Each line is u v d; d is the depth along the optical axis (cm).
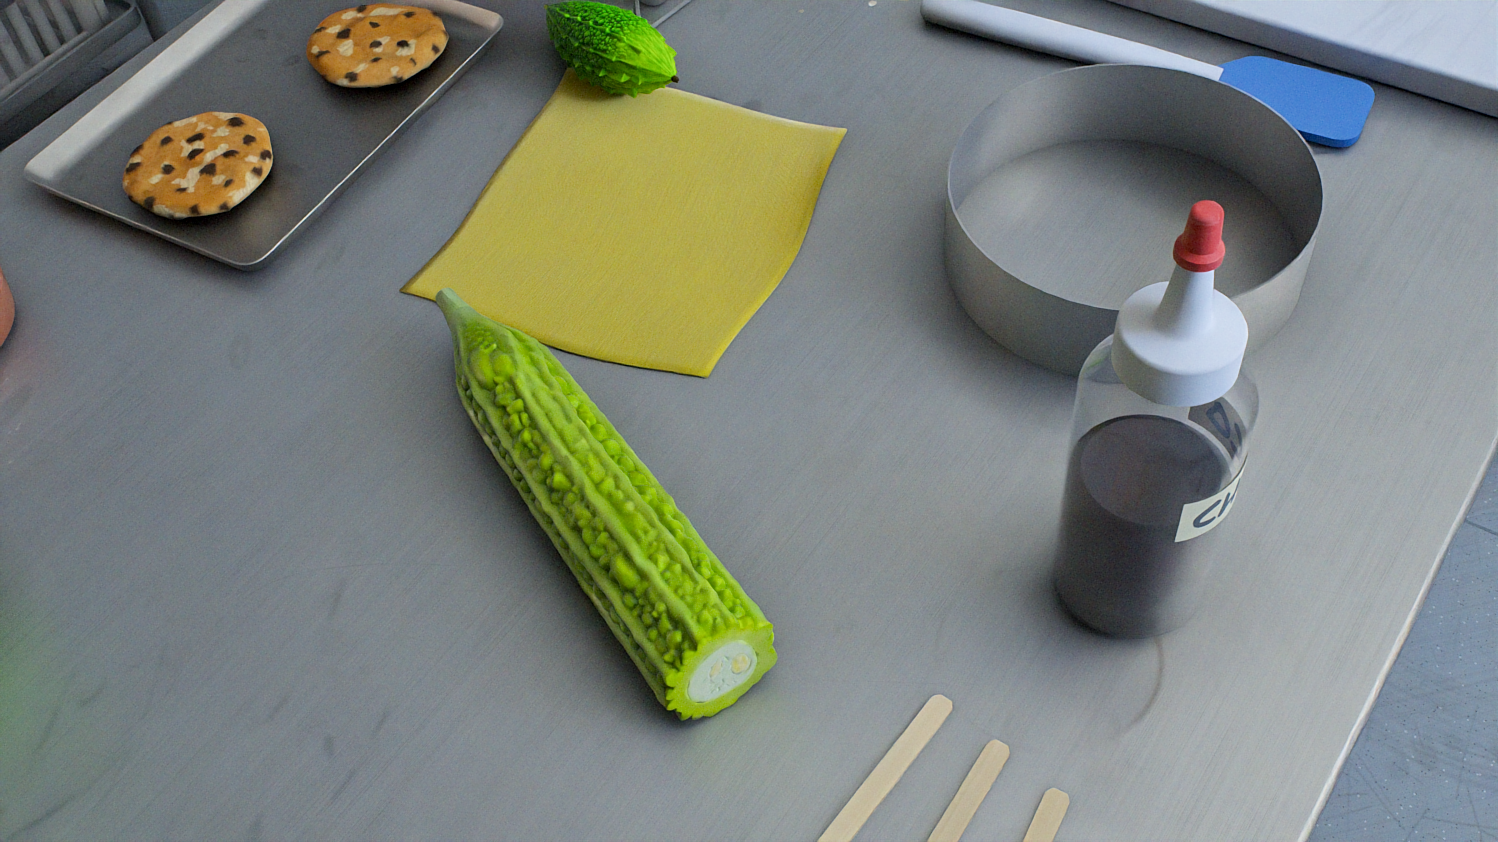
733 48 91.5
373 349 77.9
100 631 68.1
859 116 86.7
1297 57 86.9
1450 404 70.7
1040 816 59.2
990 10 89.5
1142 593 61.3
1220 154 81.6
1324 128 82.2
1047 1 92.1
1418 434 69.7
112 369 78.3
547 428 67.2
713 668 61.1
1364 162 81.3
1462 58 83.0
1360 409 70.9
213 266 82.7
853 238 80.5
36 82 209.8
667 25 93.4
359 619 67.5
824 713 63.0
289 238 82.1
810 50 90.8
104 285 82.4
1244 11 87.0
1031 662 63.8
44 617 68.9
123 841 61.6
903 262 79.1
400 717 64.3
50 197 87.3
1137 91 81.2
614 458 66.5
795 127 86.2
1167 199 80.6
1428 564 65.4
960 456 70.8
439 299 76.2
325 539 70.5
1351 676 62.3
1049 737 61.5
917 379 74.0
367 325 79.0
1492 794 152.7
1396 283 75.7
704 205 82.8
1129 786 60.0
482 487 71.7
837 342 75.9
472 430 74.0
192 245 81.6
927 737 61.7
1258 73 85.4
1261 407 71.4
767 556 68.1
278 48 94.6
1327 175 80.9
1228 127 80.0
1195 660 63.3
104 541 71.3
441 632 66.8
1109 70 80.4
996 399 72.8
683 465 71.7
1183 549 59.1
